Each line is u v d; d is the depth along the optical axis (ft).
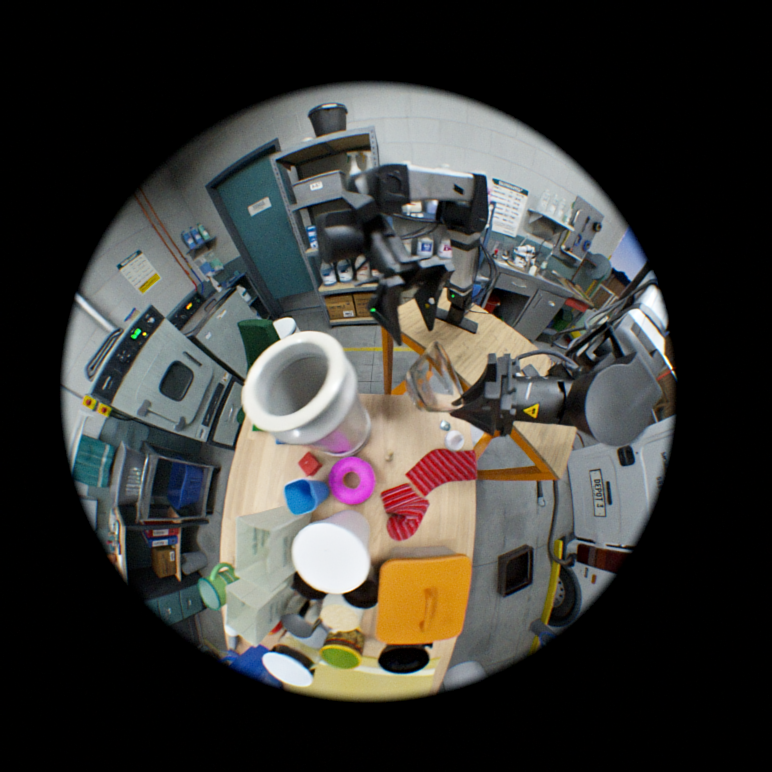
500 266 2.681
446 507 0.908
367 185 0.341
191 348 2.590
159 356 1.733
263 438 1.308
